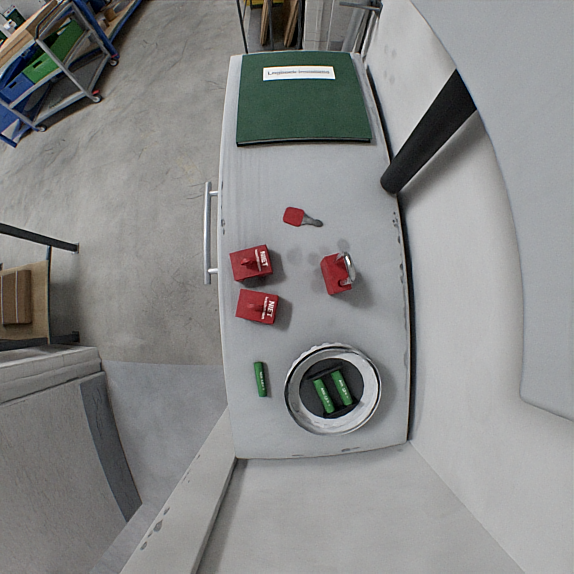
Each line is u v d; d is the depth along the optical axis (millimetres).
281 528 181
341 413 274
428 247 285
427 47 180
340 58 321
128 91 1282
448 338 247
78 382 918
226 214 313
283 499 230
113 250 1208
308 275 309
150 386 1166
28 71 617
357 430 298
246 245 311
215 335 1190
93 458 855
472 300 205
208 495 215
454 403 225
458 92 123
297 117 311
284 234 312
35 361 695
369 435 298
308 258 311
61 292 1187
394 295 309
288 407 272
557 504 61
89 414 938
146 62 1305
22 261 1192
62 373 844
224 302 306
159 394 1165
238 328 304
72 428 786
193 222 1223
